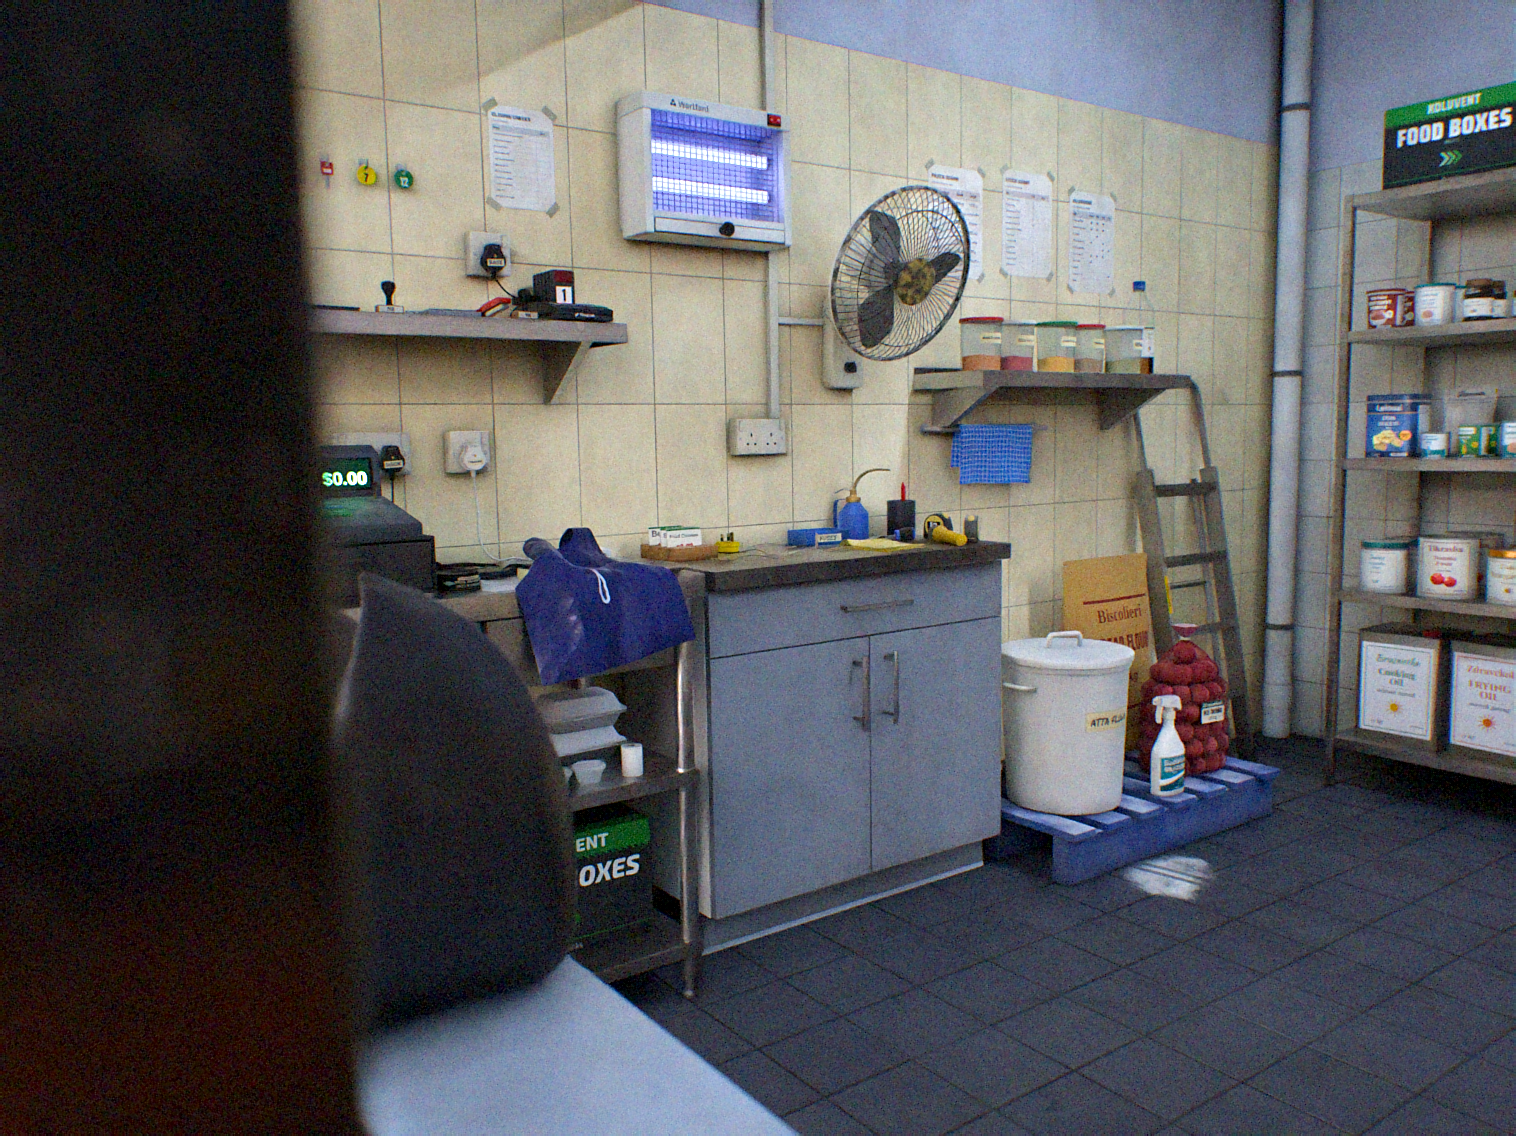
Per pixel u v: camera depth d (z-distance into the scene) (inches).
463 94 95.56
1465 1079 79.64
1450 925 104.05
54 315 3.09
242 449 3.39
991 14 128.98
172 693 3.33
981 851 120.22
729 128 105.33
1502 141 126.10
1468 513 148.30
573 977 24.14
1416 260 150.94
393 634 22.72
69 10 3.06
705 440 111.82
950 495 131.28
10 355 3.04
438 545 97.40
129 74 3.15
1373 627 143.86
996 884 115.30
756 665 98.46
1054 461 140.97
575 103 101.32
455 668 22.70
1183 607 158.38
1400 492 154.91
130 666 3.26
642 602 85.20
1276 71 160.85
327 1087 3.68
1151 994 92.36
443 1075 20.51
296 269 3.43
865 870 107.57
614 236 104.51
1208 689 131.44
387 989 21.48
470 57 95.65
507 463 100.36
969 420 132.06
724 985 95.16
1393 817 132.84
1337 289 159.56
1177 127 149.36
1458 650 133.63
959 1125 75.42
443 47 94.31
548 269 101.10
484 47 96.27
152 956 3.36
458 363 97.14
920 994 93.04
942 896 112.57
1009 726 121.95
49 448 3.11
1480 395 139.07
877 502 125.07
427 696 22.11
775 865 101.38
